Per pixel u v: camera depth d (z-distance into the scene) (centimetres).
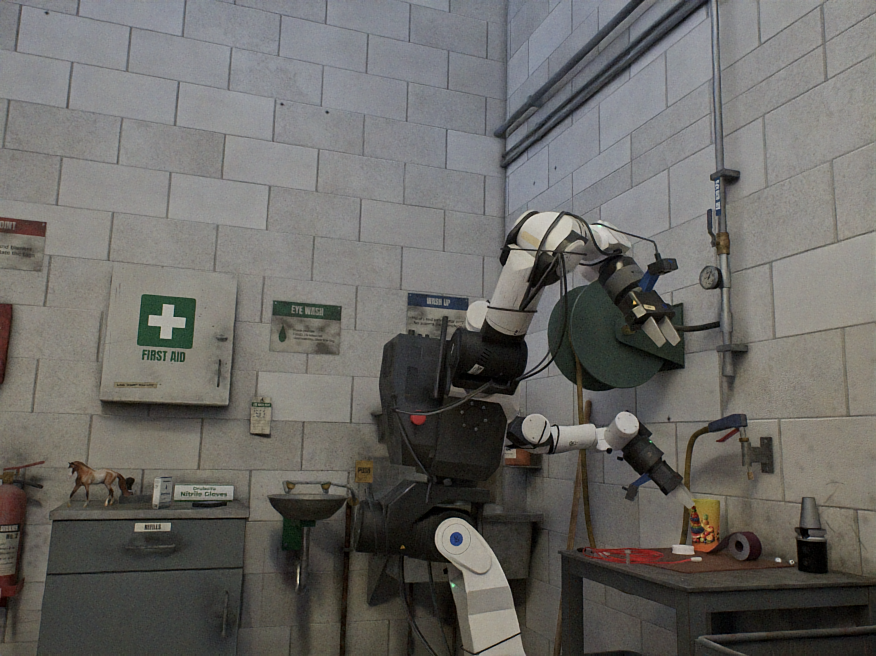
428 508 162.1
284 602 297.9
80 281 290.7
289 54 334.2
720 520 202.6
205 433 297.6
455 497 163.9
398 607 312.9
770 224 193.9
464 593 162.1
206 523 249.8
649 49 253.2
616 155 267.5
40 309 284.6
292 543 301.1
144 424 290.6
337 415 316.5
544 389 305.1
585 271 161.1
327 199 329.7
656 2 251.9
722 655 126.1
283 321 314.4
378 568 295.7
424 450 161.1
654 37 246.5
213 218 311.7
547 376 303.6
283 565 299.9
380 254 334.3
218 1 326.9
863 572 160.7
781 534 182.3
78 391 284.6
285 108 329.6
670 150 237.1
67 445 280.6
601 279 157.5
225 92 321.6
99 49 306.6
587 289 217.3
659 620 223.8
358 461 304.6
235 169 317.9
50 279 287.3
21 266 284.2
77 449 281.5
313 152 330.9
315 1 342.3
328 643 301.3
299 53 335.9
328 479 311.1
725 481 201.9
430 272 341.1
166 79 314.0
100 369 288.4
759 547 173.2
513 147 350.7
